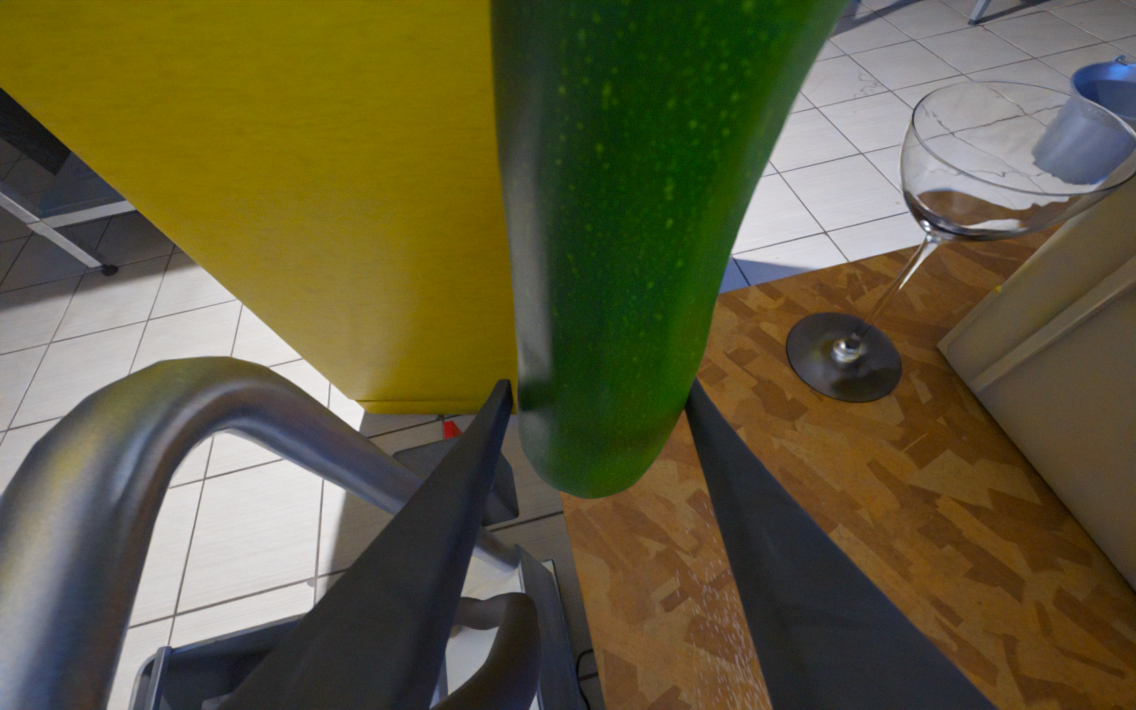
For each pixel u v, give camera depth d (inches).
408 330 32.10
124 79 18.04
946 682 2.17
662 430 4.48
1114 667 8.63
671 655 9.34
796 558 2.83
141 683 23.18
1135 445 8.40
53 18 16.30
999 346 10.50
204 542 40.02
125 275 59.87
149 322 54.90
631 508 10.97
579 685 32.04
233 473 43.30
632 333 2.84
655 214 1.99
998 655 8.88
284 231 24.59
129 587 3.52
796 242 52.57
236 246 25.74
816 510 10.58
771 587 2.68
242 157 20.81
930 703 2.09
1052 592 9.34
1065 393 9.36
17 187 73.69
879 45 73.49
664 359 3.18
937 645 9.04
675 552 10.37
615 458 4.60
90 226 66.30
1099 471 9.11
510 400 5.16
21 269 62.45
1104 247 8.09
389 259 26.06
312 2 15.51
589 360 3.18
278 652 2.46
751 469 3.60
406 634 2.53
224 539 40.00
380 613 2.63
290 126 19.40
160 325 54.47
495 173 20.90
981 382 10.99
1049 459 10.04
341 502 40.85
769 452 11.40
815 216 54.50
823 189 56.84
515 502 16.04
